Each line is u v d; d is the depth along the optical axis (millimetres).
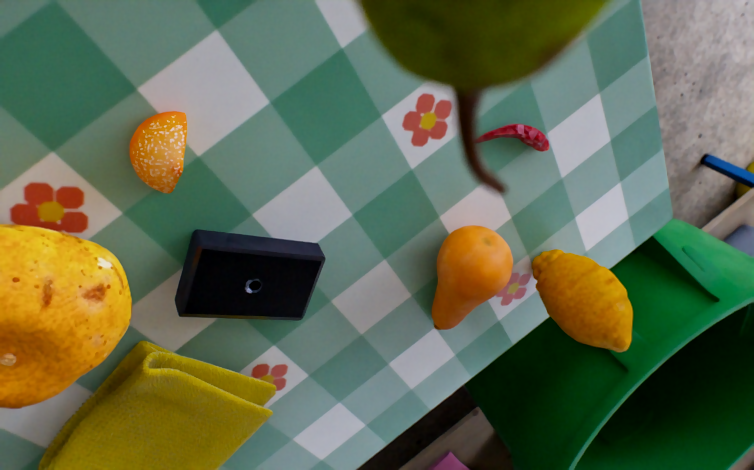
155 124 333
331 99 390
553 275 536
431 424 2024
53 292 288
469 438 1751
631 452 1226
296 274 425
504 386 946
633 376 759
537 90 465
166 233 388
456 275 461
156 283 404
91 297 300
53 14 297
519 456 933
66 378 307
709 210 2097
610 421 1274
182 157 332
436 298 513
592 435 776
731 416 1160
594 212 579
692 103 1742
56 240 304
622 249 635
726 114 1845
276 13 345
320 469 601
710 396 1199
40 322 282
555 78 466
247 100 365
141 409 430
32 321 279
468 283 458
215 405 458
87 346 303
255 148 384
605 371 799
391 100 410
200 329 441
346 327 509
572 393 826
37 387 299
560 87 474
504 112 461
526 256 568
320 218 436
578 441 789
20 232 294
